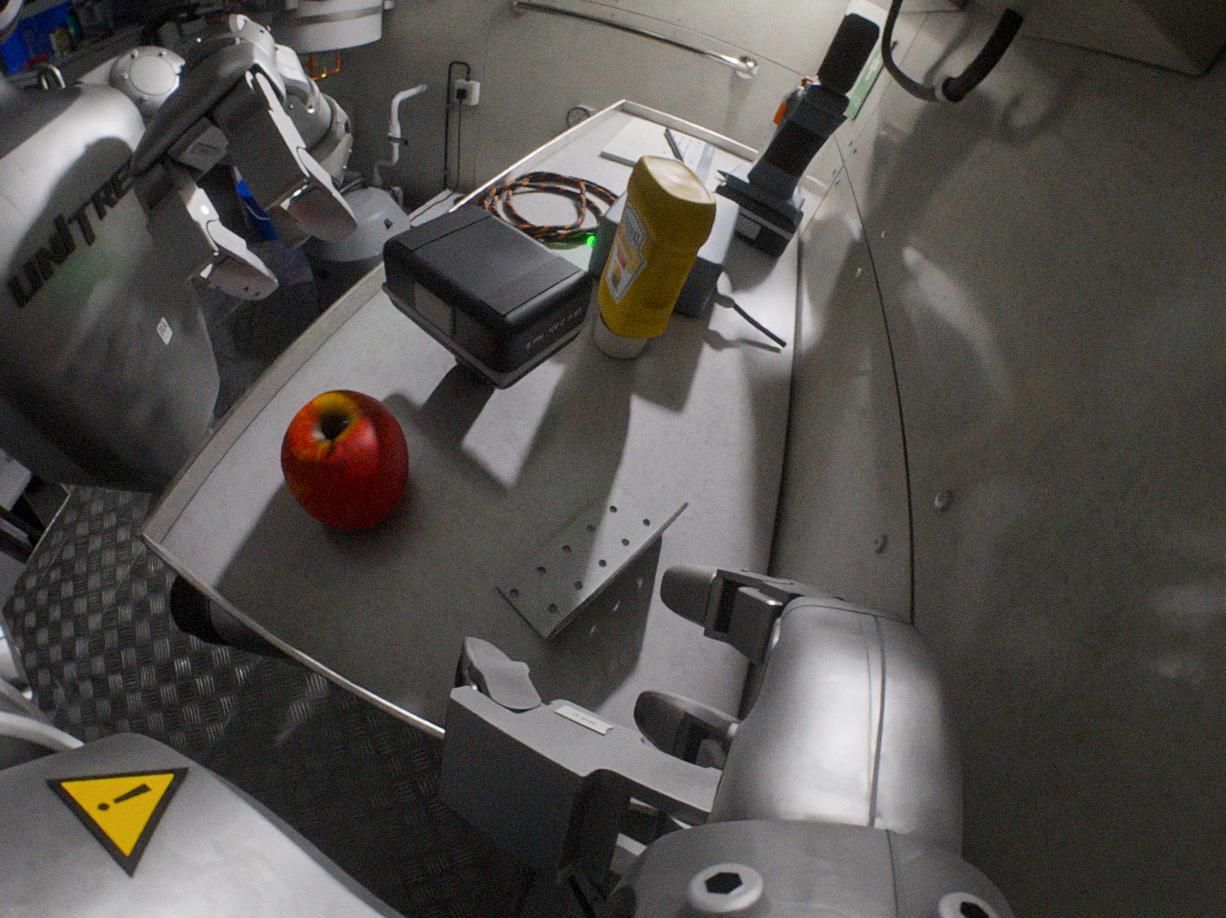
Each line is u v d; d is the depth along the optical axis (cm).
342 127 29.5
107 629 73.9
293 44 96.2
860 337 29.0
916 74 29.9
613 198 48.3
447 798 7.6
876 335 26.6
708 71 116.0
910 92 25.0
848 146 47.3
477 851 77.7
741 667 24.6
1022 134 14.5
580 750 7.1
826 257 42.8
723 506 30.3
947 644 12.4
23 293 10.4
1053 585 9.2
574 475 28.9
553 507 27.4
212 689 78.7
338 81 145.3
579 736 7.6
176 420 26.6
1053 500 10.2
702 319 40.6
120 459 20.9
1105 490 8.3
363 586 22.1
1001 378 14.2
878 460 21.7
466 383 30.6
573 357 34.2
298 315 142.3
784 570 27.1
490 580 24.1
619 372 34.5
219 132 13.2
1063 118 11.3
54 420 14.7
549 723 7.9
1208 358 5.3
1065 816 5.3
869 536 19.9
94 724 60.1
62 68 79.8
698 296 37.5
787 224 47.1
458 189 179.7
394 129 140.4
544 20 114.5
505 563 24.8
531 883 76.0
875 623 8.2
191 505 21.2
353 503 19.6
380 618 21.5
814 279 44.4
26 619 62.4
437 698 20.2
